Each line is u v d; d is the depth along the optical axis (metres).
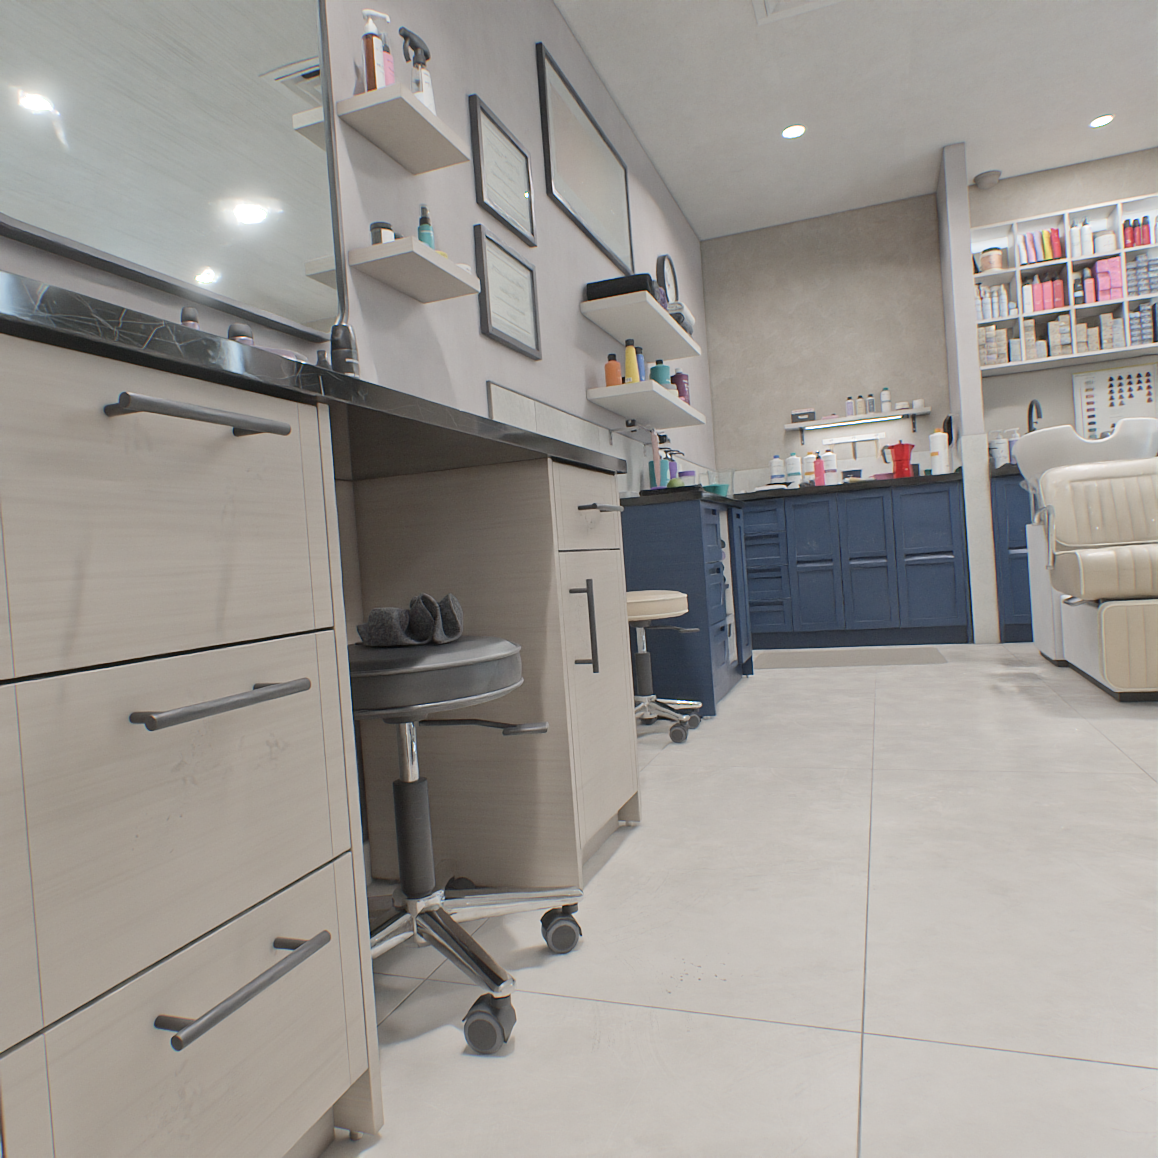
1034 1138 0.795
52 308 0.551
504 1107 0.898
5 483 0.534
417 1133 0.867
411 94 1.641
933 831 1.636
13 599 0.534
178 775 0.648
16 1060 0.517
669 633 2.919
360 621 1.553
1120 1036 0.943
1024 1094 0.858
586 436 2.933
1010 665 3.549
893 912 1.296
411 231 1.901
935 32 3.278
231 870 0.692
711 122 3.841
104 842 0.584
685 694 2.908
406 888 1.171
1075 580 2.635
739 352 5.240
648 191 4.083
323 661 0.822
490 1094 0.922
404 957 1.266
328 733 0.822
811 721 2.727
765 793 1.970
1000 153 4.377
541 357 2.541
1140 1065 0.890
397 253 1.620
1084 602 2.696
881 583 4.443
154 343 0.628
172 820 0.639
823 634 4.599
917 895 1.351
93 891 0.573
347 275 1.653
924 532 4.360
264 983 0.660
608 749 1.621
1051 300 4.411
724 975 1.143
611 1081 0.929
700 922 1.311
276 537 0.770
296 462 0.803
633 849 1.659
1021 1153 0.778
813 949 1.197
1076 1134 0.797
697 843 1.667
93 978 0.569
